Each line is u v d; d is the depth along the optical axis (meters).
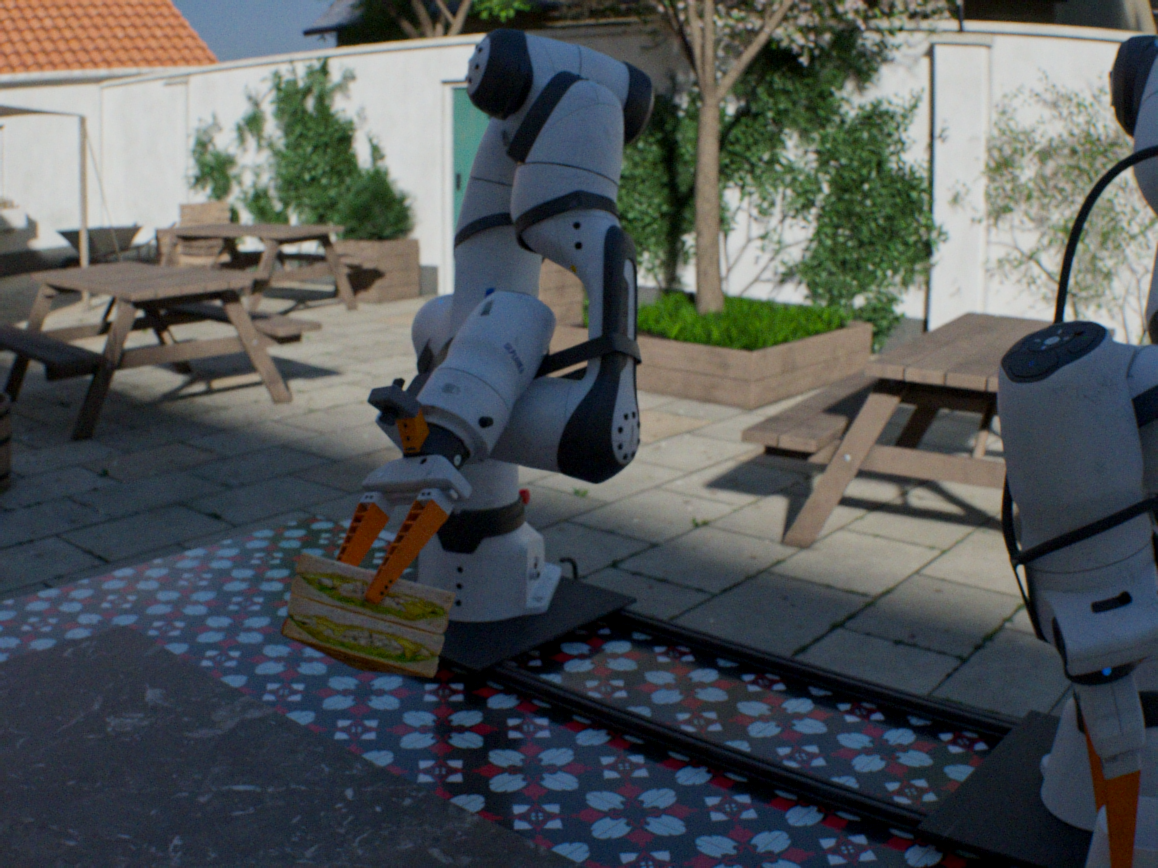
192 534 4.582
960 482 4.140
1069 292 7.366
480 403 1.151
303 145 11.866
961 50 7.480
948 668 3.410
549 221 1.246
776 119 8.477
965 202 7.694
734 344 6.921
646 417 6.533
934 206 7.847
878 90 8.060
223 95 12.757
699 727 1.287
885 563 4.303
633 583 4.137
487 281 1.416
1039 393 0.652
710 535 4.630
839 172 8.247
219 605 1.610
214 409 6.692
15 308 10.998
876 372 4.032
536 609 1.534
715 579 4.170
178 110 13.160
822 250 8.470
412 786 1.155
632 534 4.643
